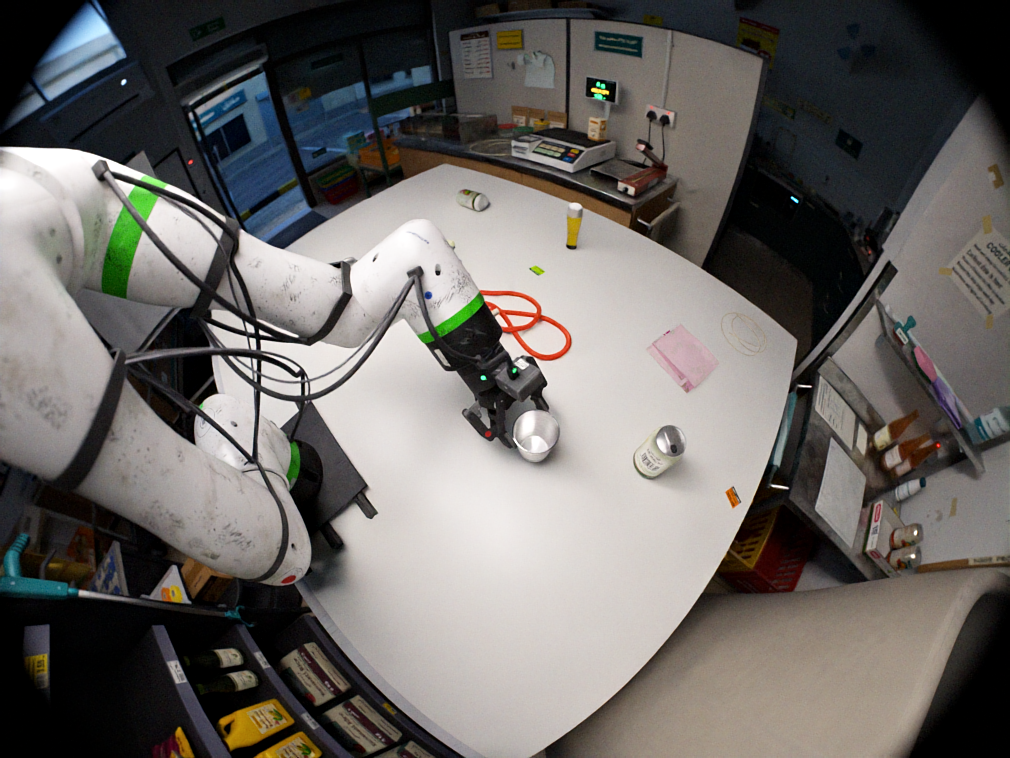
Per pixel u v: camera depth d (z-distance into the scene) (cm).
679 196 127.2
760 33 80.3
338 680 68.3
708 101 77.7
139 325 88.9
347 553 47.3
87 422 5.3
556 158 112.9
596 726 31.8
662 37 63.9
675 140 105.9
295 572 27.5
